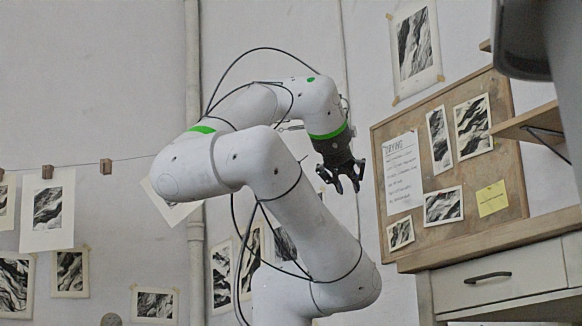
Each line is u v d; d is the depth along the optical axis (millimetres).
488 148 2616
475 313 1796
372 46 3274
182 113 4631
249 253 3964
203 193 1541
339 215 3341
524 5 486
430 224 2818
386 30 3204
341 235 1628
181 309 4280
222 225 4259
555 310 1819
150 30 4677
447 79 2857
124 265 4183
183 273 4347
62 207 3694
